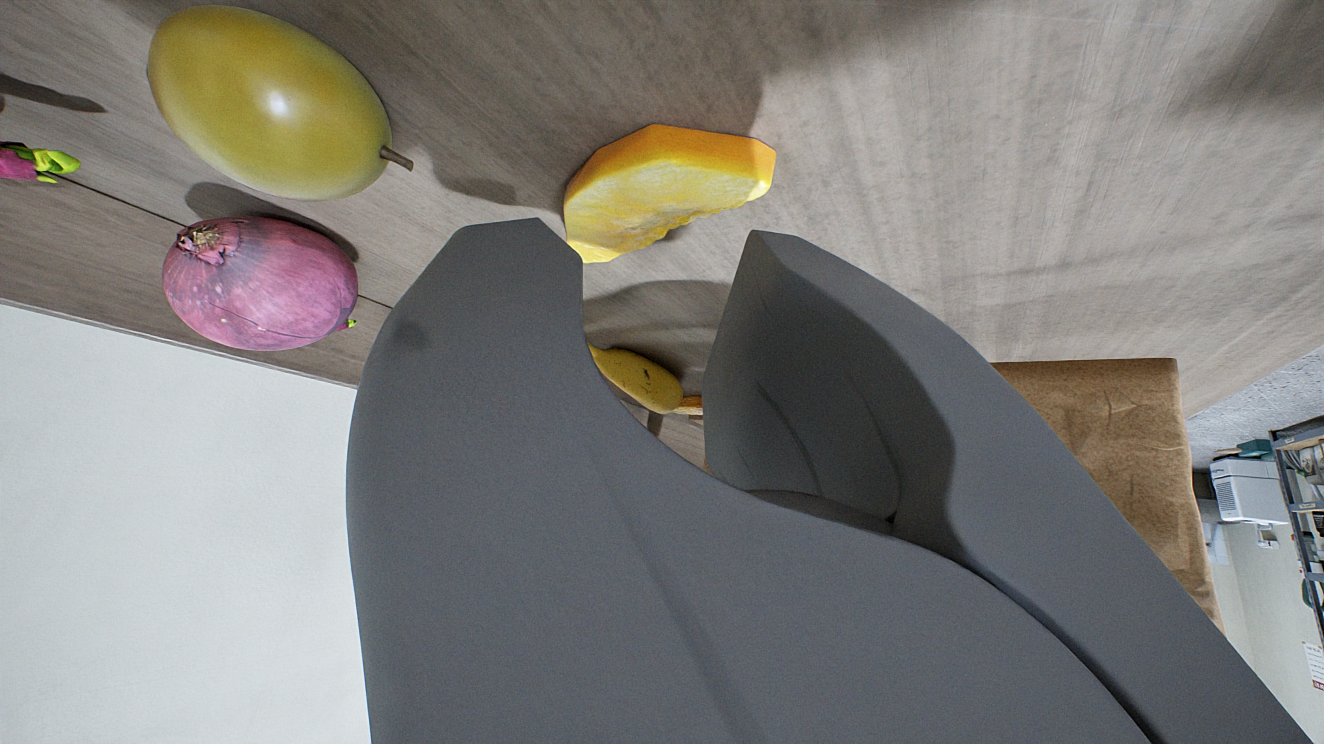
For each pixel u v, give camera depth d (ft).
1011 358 0.808
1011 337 0.726
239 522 0.928
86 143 0.614
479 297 0.185
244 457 0.938
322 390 1.055
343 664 1.073
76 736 0.752
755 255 0.319
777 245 0.301
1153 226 0.439
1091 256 0.498
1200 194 0.393
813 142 0.408
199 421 0.884
